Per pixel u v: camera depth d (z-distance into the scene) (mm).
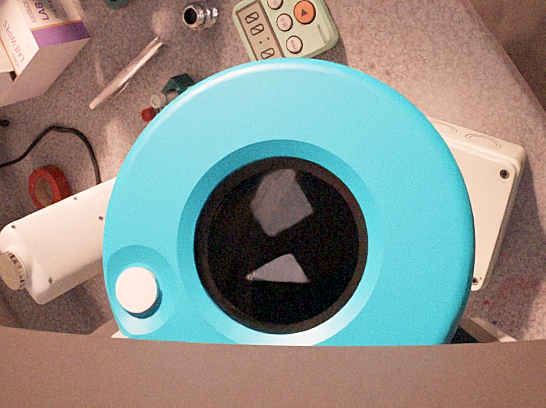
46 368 51
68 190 758
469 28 456
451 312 92
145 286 102
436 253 93
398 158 96
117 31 641
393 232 95
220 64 586
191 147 104
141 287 102
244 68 104
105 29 649
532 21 681
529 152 461
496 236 440
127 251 104
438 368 53
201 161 103
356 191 98
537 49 690
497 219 435
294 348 58
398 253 94
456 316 92
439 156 95
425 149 96
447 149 96
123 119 674
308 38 512
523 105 453
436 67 480
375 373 52
